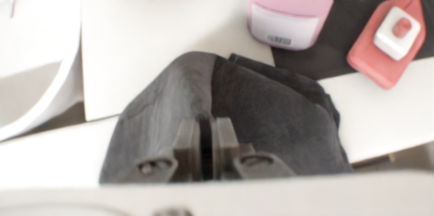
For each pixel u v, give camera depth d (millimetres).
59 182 298
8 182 303
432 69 288
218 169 91
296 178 70
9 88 555
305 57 303
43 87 546
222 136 98
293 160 261
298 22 250
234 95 273
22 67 562
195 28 323
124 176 74
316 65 300
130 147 269
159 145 228
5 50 578
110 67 322
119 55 324
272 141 266
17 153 310
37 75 554
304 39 278
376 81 271
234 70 279
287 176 71
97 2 343
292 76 287
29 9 595
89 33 334
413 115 280
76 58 336
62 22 576
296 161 260
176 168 80
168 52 319
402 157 1115
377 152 278
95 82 319
